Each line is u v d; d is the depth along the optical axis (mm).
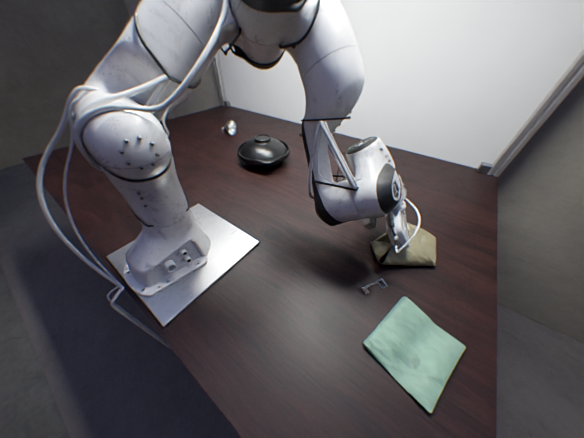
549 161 878
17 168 2672
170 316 447
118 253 571
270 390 363
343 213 436
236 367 388
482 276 535
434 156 1032
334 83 341
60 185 831
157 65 304
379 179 383
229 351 407
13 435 924
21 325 1265
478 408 348
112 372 1080
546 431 931
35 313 1300
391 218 494
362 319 453
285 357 400
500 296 1330
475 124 878
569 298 1112
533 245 1076
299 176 894
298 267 552
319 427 330
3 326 1260
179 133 1252
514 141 809
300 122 1392
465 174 915
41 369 1103
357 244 612
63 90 2799
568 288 1090
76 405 985
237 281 520
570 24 628
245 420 335
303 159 1011
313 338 425
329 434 324
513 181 982
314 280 523
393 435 324
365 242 618
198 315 457
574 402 1004
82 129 272
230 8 343
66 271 1526
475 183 862
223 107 1673
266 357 400
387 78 974
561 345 1187
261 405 349
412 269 549
